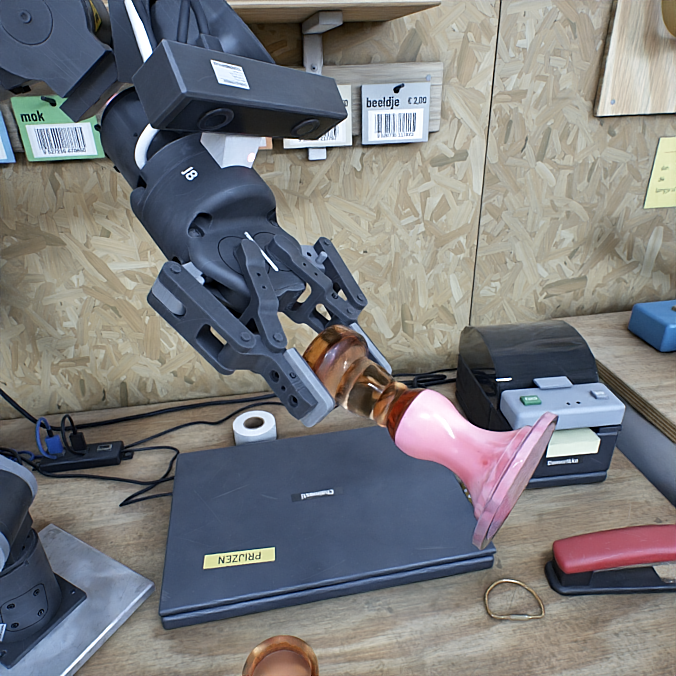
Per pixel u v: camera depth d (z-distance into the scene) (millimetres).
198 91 229
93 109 319
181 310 261
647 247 870
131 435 758
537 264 853
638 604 505
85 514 626
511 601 511
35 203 694
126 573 537
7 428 781
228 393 872
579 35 705
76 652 465
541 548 565
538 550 563
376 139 704
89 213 711
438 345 894
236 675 456
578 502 622
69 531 604
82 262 739
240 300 287
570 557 503
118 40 285
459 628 488
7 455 709
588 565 496
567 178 794
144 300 778
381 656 467
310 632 489
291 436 747
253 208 309
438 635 483
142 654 475
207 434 756
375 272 815
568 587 514
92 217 714
